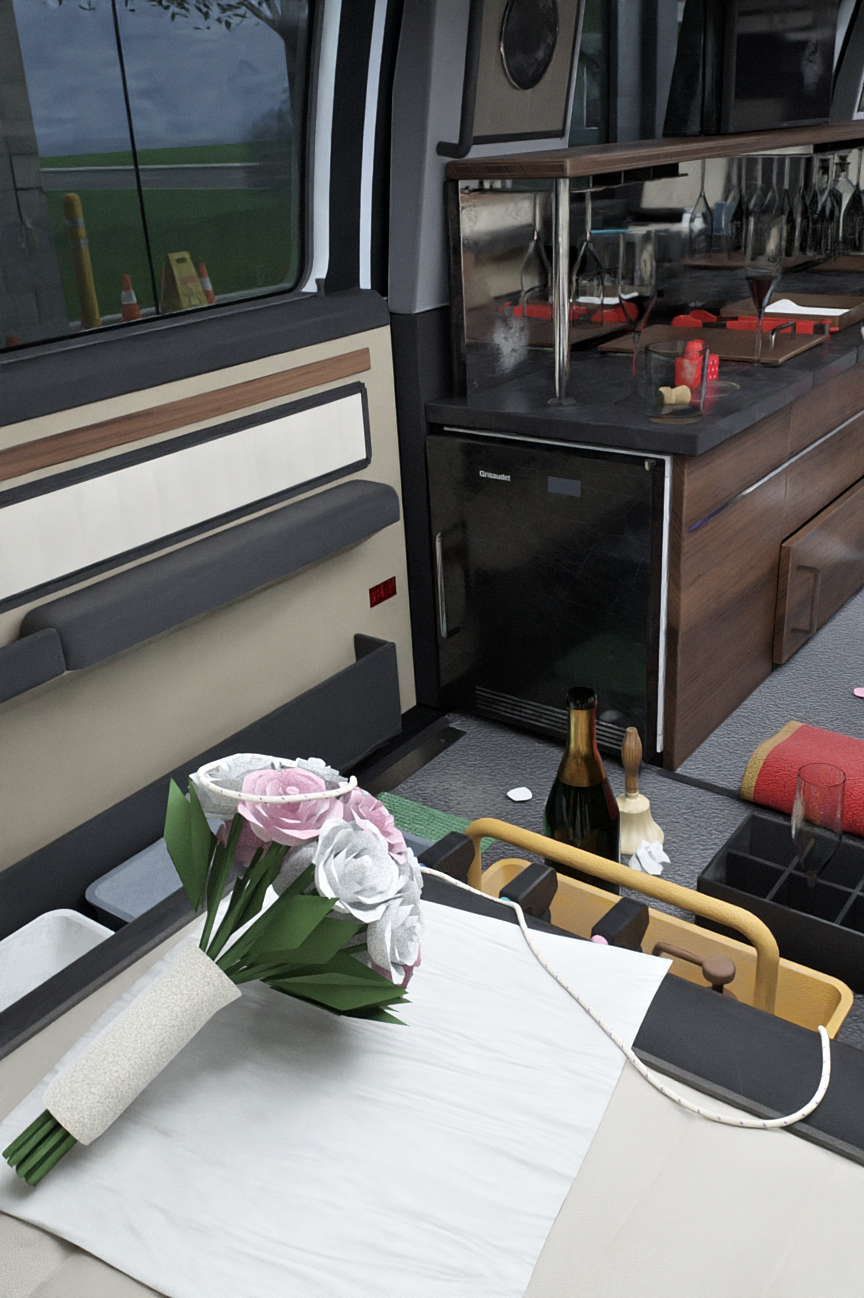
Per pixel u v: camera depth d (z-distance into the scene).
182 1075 0.645
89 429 1.177
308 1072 0.642
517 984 0.699
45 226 1.177
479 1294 0.515
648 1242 0.538
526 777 1.619
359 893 0.598
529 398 1.606
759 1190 0.561
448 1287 0.520
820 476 1.868
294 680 1.527
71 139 1.165
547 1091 0.622
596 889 1.207
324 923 0.576
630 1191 0.568
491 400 1.606
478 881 1.123
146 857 1.253
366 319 1.492
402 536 1.659
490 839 1.475
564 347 1.521
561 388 1.543
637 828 1.443
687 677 1.579
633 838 1.444
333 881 0.577
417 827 1.507
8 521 1.119
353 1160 0.586
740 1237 0.538
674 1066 0.637
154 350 1.236
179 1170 0.585
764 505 1.685
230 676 1.426
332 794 0.601
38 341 1.213
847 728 1.705
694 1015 0.671
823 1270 0.521
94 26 1.133
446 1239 0.542
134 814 1.247
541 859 1.441
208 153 1.316
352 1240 0.544
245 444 1.356
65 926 1.167
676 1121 0.606
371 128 1.481
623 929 0.928
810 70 2.162
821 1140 0.589
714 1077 0.632
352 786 0.626
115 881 1.223
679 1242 0.536
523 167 1.437
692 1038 0.655
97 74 1.159
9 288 1.167
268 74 1.343
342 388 1.485
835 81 2.714
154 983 0.608
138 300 1.304
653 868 1.389
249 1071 0.645
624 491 1.446
